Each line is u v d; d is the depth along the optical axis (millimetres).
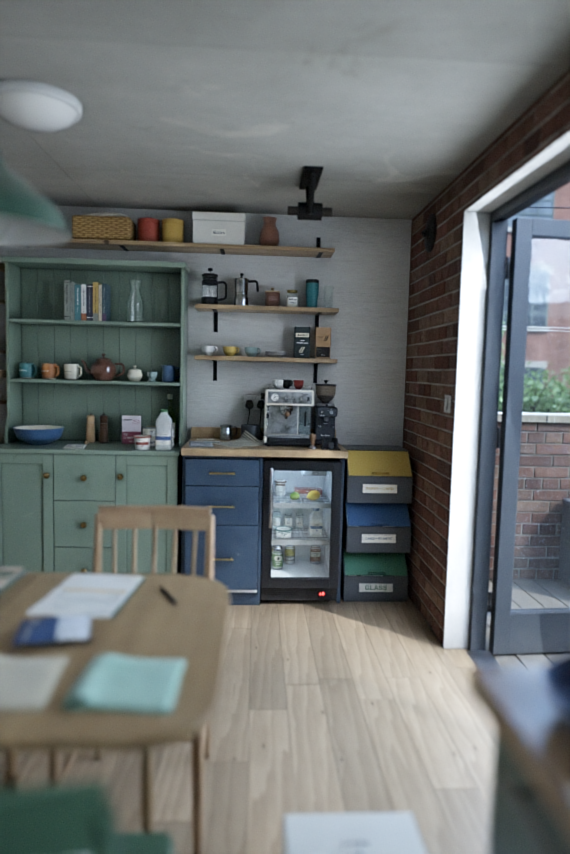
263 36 1765
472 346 2891
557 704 747
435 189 3184
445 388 3077
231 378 3845
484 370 2881
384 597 3612
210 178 3094
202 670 1215
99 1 1616
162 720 1039
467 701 2537
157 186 3254
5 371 3633
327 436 3707
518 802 744
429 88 2060
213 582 1717
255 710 2427
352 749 2191
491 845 929
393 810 1891
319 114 2291
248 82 2050
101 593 1600
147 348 3765
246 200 3480
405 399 3892
